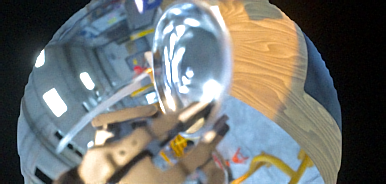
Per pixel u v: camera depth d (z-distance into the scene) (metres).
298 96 0.085
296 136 0.119
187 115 0.070
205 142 0.060
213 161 0.060
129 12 0.796
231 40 0.156
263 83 0.158
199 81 0.088
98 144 0.055
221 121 0.071
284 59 0.073
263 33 0.070
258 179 1.346
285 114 0.135
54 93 1.421
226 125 0.075
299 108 0.093
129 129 0.075
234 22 0.101
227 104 1.491
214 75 0.068
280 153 0.763
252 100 0.222
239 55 0.171
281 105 0.137
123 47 4.308
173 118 0.064
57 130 2.345
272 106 0.164
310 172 0.325
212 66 0.065
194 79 0.093
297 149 0.508
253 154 1.327
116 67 5.131
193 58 0.079
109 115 0.062
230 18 0.098
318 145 0.057
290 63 0.066
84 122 1.951
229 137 1.942
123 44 4.143
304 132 0.094
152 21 1.804
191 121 0.079
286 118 0.136
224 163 1.686
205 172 0.056
